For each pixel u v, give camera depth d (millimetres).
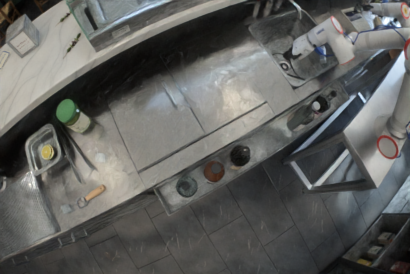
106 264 1420
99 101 808
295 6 792
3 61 635
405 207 1199
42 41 657
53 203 697
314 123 1124
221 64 852
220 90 822
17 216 643
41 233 637
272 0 906
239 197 1600
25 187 682
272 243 1510
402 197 1356
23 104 588
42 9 1933
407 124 549
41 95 602
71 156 749
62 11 697
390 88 931
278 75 857
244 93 822
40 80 612
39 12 2086
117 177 737
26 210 674
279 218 1562
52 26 676
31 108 612
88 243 1457
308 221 1555
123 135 760
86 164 744
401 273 821
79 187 720
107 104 806
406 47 411
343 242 1499
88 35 554
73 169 722
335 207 1583
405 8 589
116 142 769
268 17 943
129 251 1464
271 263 1466
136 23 622
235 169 993
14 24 536
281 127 1112
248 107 808
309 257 1473
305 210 1578
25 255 805
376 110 889
